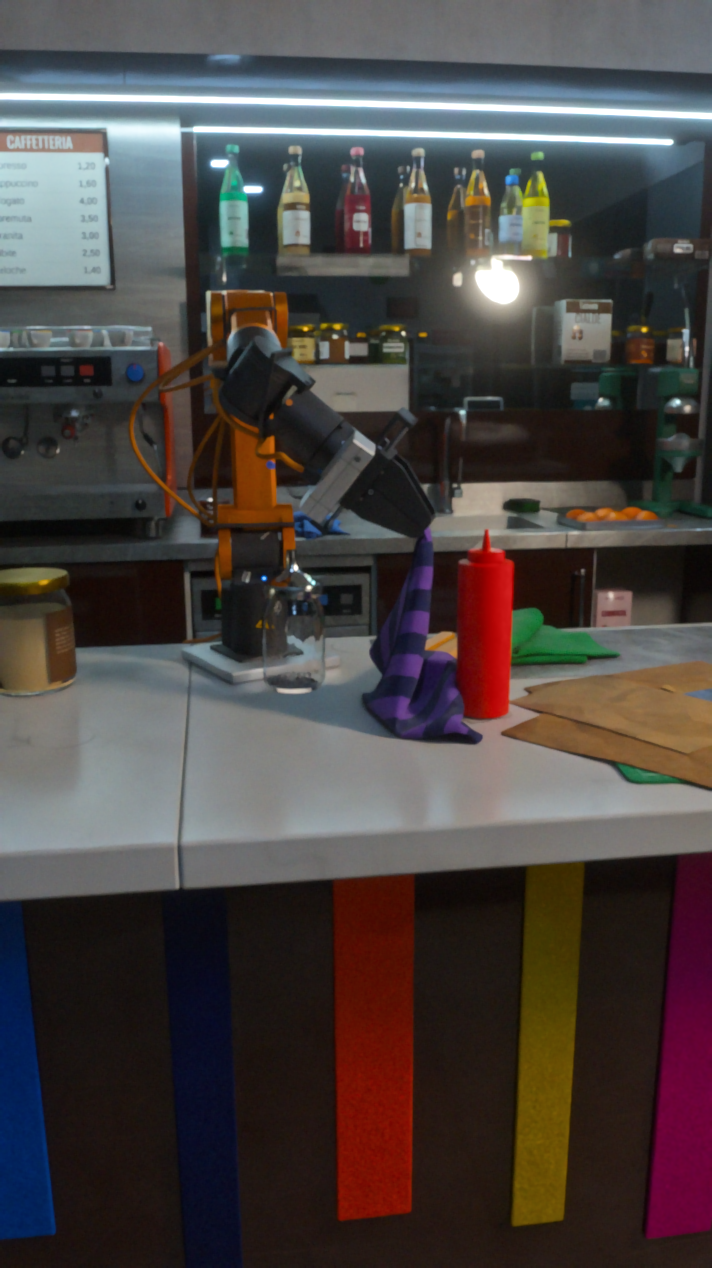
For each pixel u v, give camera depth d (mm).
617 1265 1023
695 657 1239
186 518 2924
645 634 1361
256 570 1187
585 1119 974
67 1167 911
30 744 954
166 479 2579
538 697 1076
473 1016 929
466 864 775
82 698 1100
